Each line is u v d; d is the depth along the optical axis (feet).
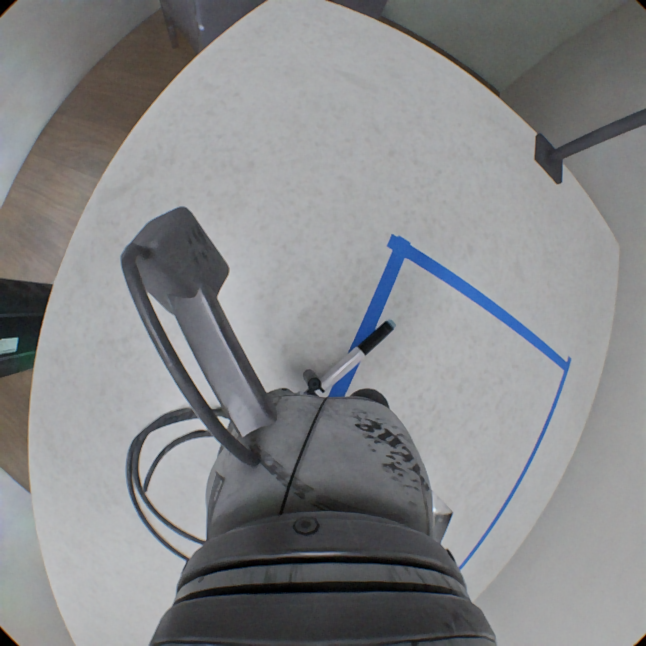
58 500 0.537
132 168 0.579
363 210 0.723
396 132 0.736
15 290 1.099
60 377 0.555
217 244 0.647
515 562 1.118
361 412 0.239
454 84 0.785
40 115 1.961
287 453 0.183
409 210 0.752
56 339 0.550
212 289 0.223
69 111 2.309
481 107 0.814
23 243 2.346
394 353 0.759
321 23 0.660
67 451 0.557
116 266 0.589
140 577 0.602
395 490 0.167
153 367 0.624
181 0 1.357
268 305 0.682
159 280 0.193
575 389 0.994
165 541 0.631
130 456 0.593
